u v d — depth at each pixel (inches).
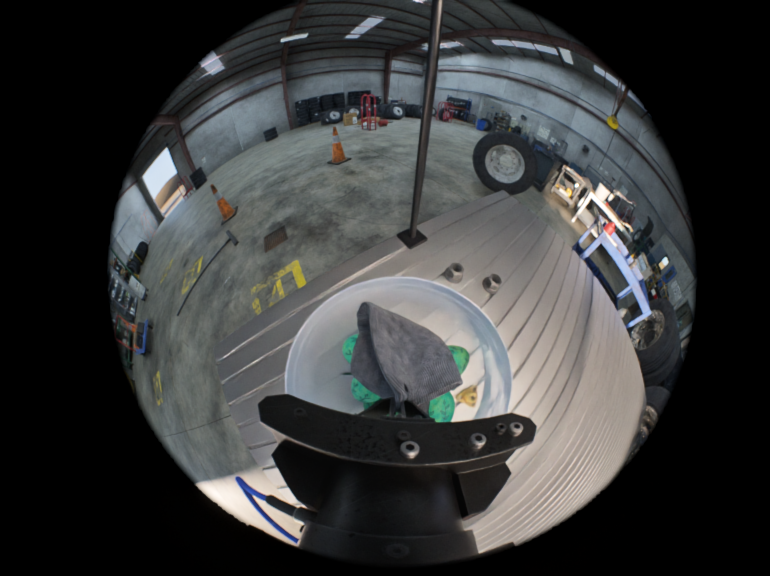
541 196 98.57
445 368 5.34
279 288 45.80
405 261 16.18
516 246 18.50
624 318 40.45
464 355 6.36
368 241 57.62
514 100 233.36
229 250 53.84
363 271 15.65
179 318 30.23
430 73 4.83
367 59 231.75
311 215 65.44
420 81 384.77
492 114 295.70
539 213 81.09
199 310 35.89
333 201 71.17
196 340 29.07
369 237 58.68
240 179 108.55
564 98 110.95
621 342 10.04
